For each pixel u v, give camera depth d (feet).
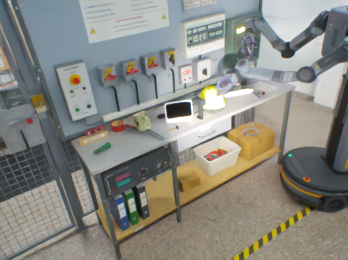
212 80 8.297
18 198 9.453
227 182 9.125
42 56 5.744
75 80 5.872
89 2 5.820
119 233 7.042
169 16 6.882
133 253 7.253
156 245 7.381
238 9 7.932
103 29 6.164
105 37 6.251
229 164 8.639
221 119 7.107
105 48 6.344
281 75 6.479
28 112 6.104
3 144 12.517
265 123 12.006
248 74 6.979
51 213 8.720
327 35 6.529
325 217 7.712
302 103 13.204
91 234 7.888
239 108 7.381
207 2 7.218
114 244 6.863
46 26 5.582
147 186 8.379
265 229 7.515
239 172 8.578
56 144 6.687
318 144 10.444
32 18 5.417
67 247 7.619
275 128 11.605
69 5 5.653
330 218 7.677
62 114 6.411
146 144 6.322
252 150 8.792
